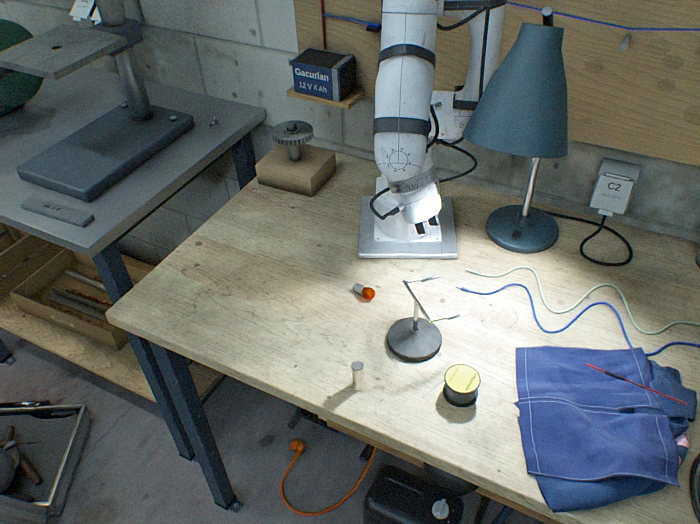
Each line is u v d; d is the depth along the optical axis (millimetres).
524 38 762
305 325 1019
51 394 1887
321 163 1299
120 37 1156
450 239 1154
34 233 1147
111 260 1187
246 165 1509
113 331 1727
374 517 1374
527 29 758
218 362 967
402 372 939
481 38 902
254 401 1841
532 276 1089
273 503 1599
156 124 1348
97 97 1523
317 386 925
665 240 1150
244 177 1541
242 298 1072
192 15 1377
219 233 1211
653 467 770
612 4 938
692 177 1072
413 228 1126
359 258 1141
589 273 1090
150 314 1050
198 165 1291
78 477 1674
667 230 1158
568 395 882
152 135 1313
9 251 2018
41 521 1494
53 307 1898
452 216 1207
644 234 1165
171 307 1061
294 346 985
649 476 759
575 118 1080
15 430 1736
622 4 932
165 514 1587
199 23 1382
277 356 971
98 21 1382
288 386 926
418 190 915
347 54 1220
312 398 909
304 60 1206
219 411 1819
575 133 1098
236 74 1427
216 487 1510
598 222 1197
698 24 901
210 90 1501
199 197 1803
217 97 1502
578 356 947
